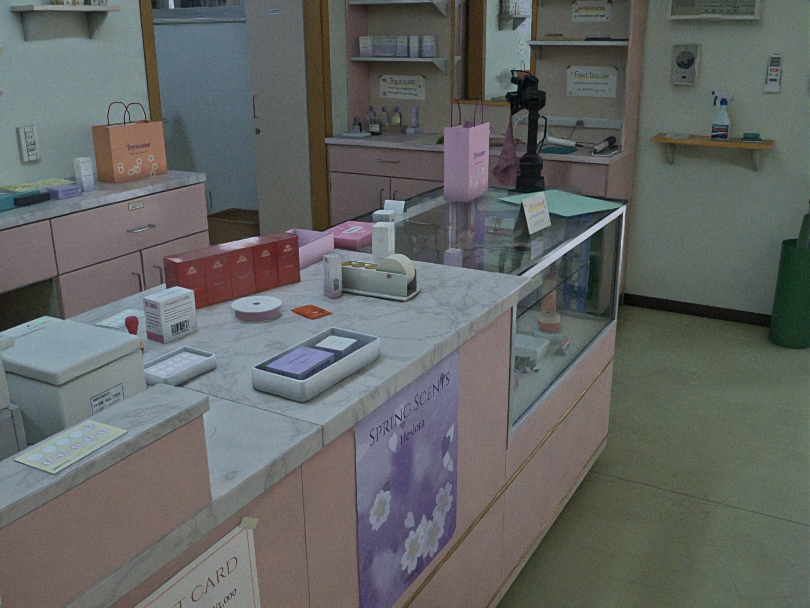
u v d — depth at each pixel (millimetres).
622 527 2399
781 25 3582
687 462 2754
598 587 2141
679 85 3875
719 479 2647
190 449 856
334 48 4381
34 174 2901
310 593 1188
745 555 2260
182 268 1481
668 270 4160
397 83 4610
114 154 2870
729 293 4038
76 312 2653
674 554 2271
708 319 4097
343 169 4442
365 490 1284
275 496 1072
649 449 2843
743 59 3701
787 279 3648
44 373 958
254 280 1601
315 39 4279
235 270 1564
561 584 2155
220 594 997
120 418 816
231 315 1488
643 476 2672
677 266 4130
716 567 2212
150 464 807
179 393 872
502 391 1762
